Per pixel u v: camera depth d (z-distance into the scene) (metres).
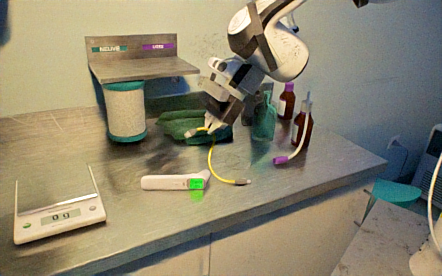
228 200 0.761
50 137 1.007
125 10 0.988
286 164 0.922
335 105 1.671
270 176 0.862
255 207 0.749
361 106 1.784
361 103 1.772
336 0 1.375
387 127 2.008
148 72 0.918
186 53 1.146
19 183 0.727
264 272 0.930
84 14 0.939
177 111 1.122
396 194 1.372
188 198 0.761
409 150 2.281
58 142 0.980
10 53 0.893
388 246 0.768
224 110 0.724
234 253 0.820
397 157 2.239
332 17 1.405
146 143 0.999
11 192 0.752
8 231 0.640
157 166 0.882
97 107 1.056
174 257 0.717
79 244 0.618
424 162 2.124
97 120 1.074
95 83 1.038
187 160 0.918
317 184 0.838
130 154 0.934
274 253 0.912
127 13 0.995
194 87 1.221
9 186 0.772
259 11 0.559
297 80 1.465
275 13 0.548
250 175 0.862
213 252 0.777
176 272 0.742
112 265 0.613
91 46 0.972
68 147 0.955
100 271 0.605
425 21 1.736
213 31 1.160
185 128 1.047
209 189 0.797
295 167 0.909
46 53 0.935
